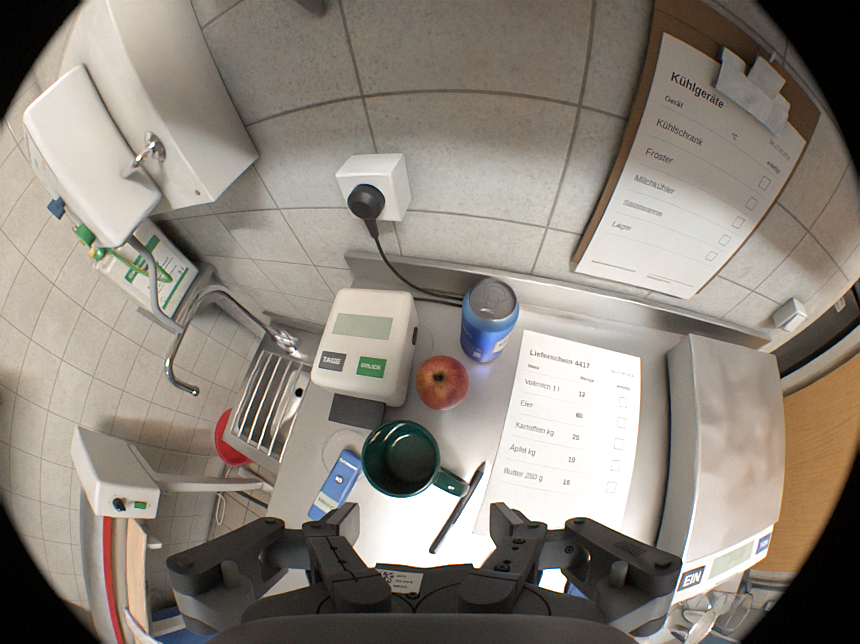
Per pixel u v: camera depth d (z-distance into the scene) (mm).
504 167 234
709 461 169
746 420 171
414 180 279
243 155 252
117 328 550
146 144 148
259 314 933
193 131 173
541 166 219
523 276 359
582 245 275
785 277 134
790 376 344
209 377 1027
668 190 168
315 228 397
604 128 161
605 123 156
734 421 179
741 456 149
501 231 311
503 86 163
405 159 256
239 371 1230
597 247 267
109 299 508
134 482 339
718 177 124
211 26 109
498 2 99
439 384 294
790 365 397
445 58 153
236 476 1069
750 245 153
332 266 487
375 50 154
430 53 151
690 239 196
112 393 517
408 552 246
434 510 273
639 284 287
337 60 165
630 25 73
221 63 155
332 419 308
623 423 287
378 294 337
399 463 303
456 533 254
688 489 175
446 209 305
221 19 105
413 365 375
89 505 185
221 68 161
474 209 294
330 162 278
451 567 57
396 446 315
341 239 408
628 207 207
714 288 237
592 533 59
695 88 79
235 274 654
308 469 311
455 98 185
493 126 199
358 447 324
